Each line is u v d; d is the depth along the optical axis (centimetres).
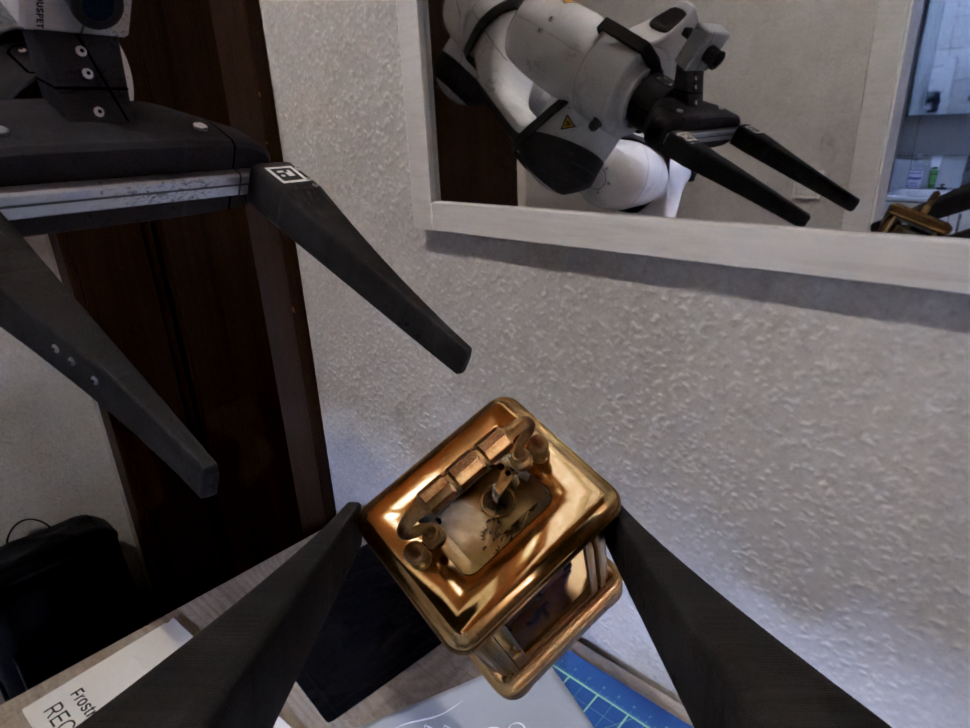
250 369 154.2
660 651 11.0
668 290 37.4
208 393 152.2
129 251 133.5
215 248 142.2
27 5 20.5
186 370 165.4
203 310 145.6
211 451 159.7
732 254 32.7
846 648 36.3
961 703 32.8
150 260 138.4
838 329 31.5
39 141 20.8
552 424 47.3
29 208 20.8
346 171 55.6
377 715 45.1
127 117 23.8
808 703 7.5
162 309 142.6
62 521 153.5
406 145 49.3
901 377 30.2
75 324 16.4
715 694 8.4
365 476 69.7
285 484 167.7
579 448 46.1
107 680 48.4
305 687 47.5
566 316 43.3
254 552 170.8
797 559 36.8
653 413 40.7
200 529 160.1
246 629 9.3
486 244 46.5
